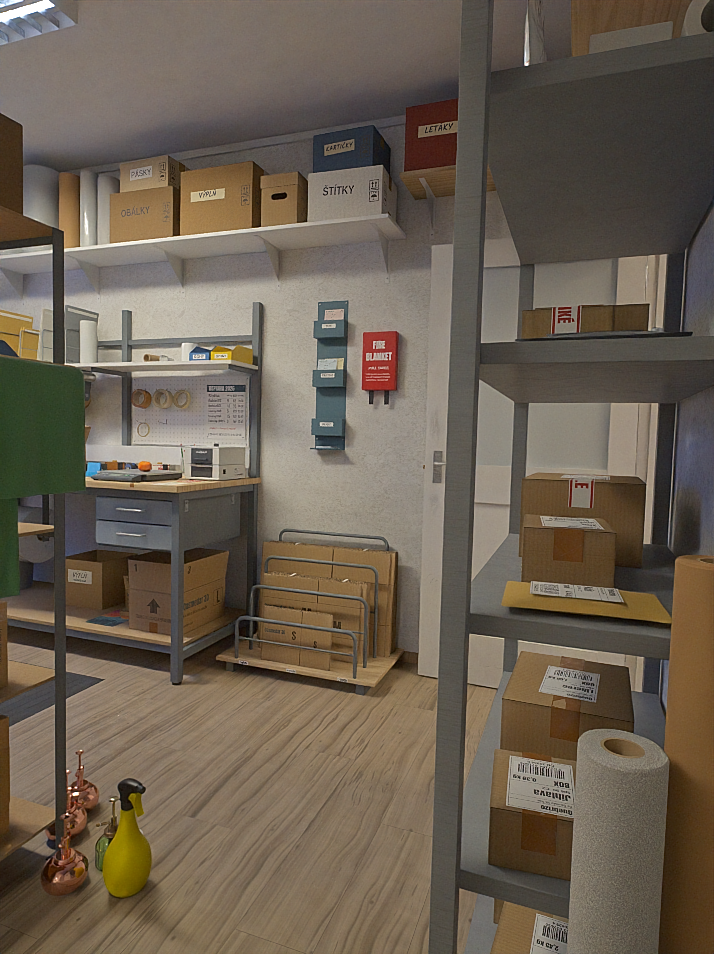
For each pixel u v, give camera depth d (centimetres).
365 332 304.4
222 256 335.2
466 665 85.1
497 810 89.0
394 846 168.5
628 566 121.8
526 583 99.4
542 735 108.3
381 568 298.7
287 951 133.1
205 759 211.1
